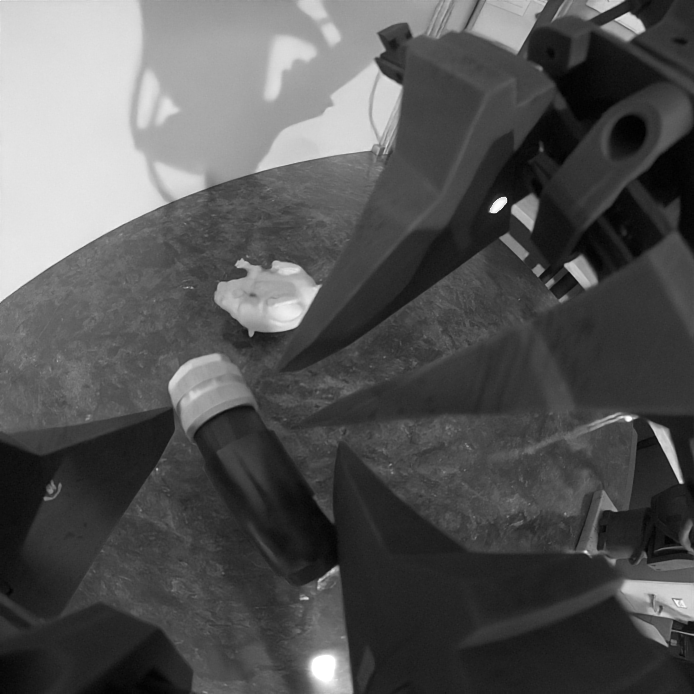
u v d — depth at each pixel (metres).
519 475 0.234
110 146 0.171
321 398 0.224
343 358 0.246
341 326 0.068
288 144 0.345
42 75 0.077
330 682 0.111
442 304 0.312
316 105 0.310
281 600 0.142
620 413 0.338
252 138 0.295
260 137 0.302
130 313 0.210
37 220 0.156
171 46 0.132
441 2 0.214
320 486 0.191
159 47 0.126
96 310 0.200
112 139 0.167
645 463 0.743
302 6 0.162
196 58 0.158
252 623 0.127
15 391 0.140
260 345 0.232
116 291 0.214
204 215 0.286
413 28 0.252
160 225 0.264
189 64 0.159
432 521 0.196
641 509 0.172
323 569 0.063
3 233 0.131
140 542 0.133
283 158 0.363
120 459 0.062
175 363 0.204
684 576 0.292
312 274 0.282
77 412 0.158
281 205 0.325
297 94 0.275
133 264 0.232
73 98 0.109
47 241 0.179
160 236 0.257
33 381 0.151
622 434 0.316
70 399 0.159
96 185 0.189
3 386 0.136
